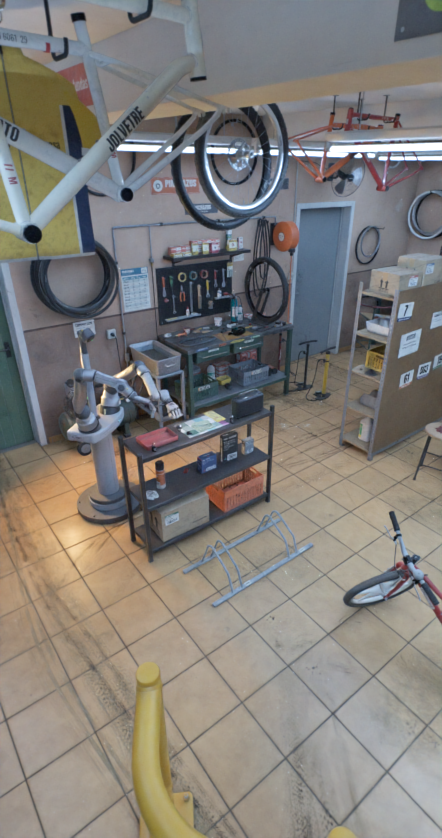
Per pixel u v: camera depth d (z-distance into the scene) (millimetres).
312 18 1200
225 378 5585
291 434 5031
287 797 2131
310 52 1232
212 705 2491
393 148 2624
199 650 2774
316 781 2188
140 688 1505
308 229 6127
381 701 2521
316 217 6134
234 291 5559
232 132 4774
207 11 1476
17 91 1472
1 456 4592
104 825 2032
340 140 2872
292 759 2268
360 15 1101
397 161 6458
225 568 3112
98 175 1410
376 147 2700
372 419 4658
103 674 2636
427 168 6737
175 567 3346
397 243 7148
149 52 1765
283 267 5897
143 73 1348
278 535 3649
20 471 4371
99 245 4047
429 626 2937
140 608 3032
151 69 1785
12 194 1041
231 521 3787
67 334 4503
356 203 6272
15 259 1656
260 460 3725
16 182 1035
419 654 2767
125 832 2012
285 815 2072
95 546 3521
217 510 3752
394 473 4408
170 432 3261
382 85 1348
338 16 1144
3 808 2081
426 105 3607
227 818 2060
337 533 3676
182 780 2185
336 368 6699
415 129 2487
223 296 5429
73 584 3200
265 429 5121
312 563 3395
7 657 2720
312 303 6710
